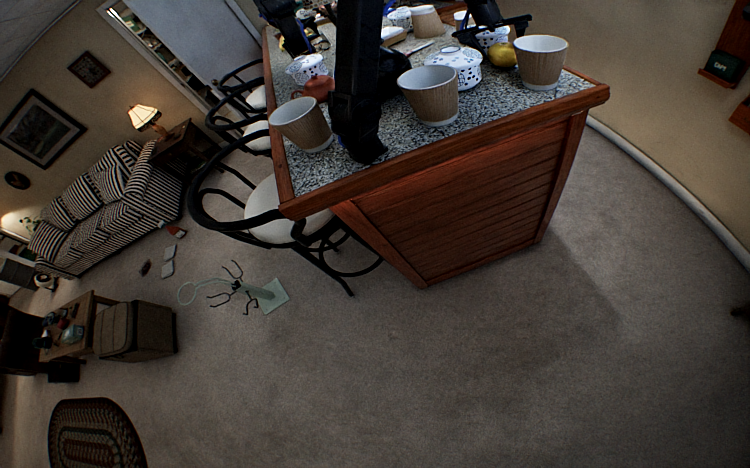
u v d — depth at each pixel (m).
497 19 0.451
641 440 0.649
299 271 1.677
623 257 1.137
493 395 1.001
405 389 1.129
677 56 0.746
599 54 1.156
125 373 1.608
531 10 1.347
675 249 1.046
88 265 2.461
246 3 1.705
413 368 1.178
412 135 0.525
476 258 1.262
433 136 0.507
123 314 1.401
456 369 1.120
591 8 0.965
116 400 1.478
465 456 0.864
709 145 0.844
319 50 0.997
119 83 1.860
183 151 2.243
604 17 0.942
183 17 1.355
